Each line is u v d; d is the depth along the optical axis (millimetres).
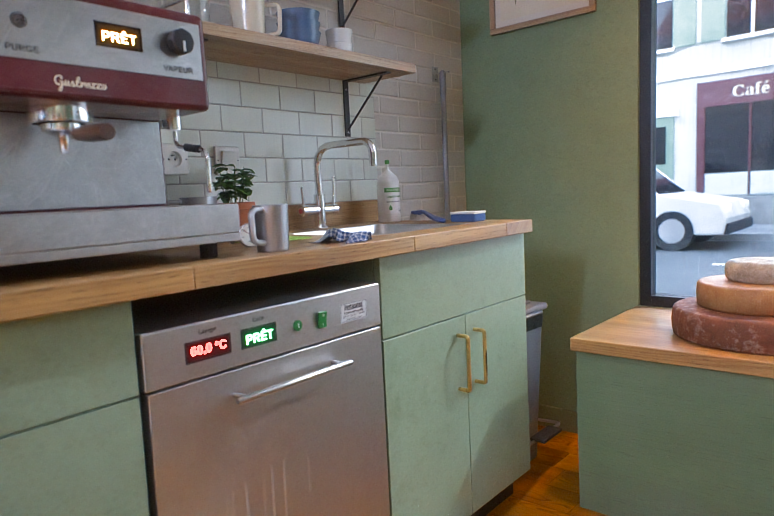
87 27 1010
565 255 2525
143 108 1113
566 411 2589
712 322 1728
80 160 1183
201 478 1094
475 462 1789
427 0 2539
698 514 1765
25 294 848
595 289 2460
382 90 2346
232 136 1840
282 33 1822
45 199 1139
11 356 865
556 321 2584
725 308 1766
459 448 1724
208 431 1101
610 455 1911
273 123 1954
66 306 888
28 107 1025
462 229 1649
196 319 1102
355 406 1389
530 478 2201
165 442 1039
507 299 1902
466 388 1699
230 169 1820
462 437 1734
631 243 2350
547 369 2636
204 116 1767
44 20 962
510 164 2639
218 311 1170
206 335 1091
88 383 945
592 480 1958
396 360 1502
